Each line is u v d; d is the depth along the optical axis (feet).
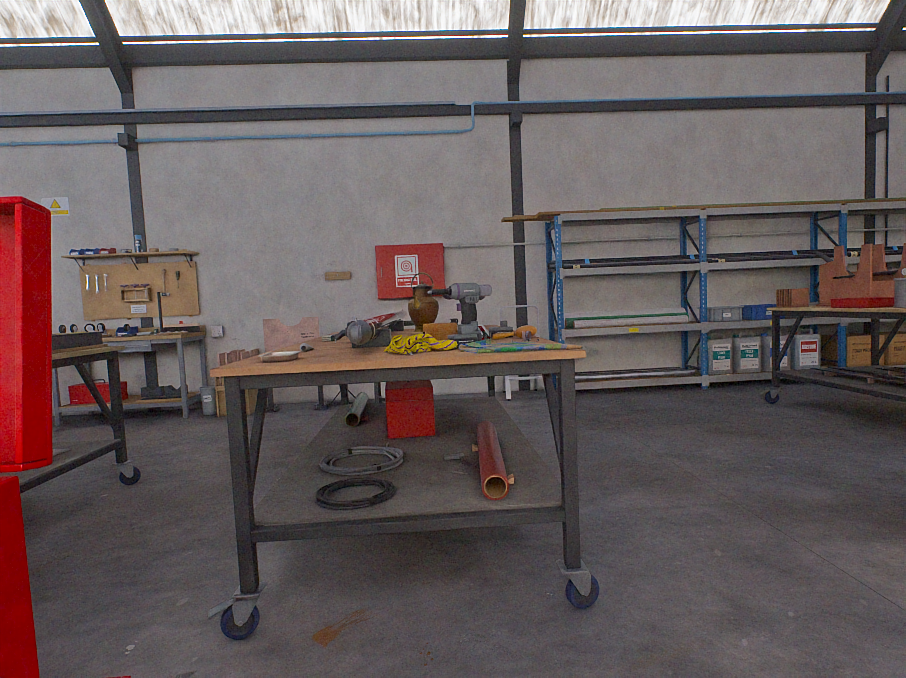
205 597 7.111
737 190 22.323
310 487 7.396
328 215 21.436
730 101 21.790
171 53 20.342
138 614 6.776
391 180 21.485
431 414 9.980
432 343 6.707
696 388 20.973
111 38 19.762
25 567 1.858
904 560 7.242
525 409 18.431
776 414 16.013
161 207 21.048
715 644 5.694
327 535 6.144
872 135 22.467
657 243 22.281
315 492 7.184
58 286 21.027
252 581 6.127
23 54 20.045
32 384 1.933
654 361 22.617
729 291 22.597
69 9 19.682
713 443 13.251
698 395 19.526
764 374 20.813
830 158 22.458
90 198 20.872
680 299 22.499
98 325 20.160
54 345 10.173
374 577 7.434
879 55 21.692
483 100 21.479
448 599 6.796
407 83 21.265
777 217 22.023
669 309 21.584
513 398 20.617
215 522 9.662
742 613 6.219
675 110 21.948
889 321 23.095
